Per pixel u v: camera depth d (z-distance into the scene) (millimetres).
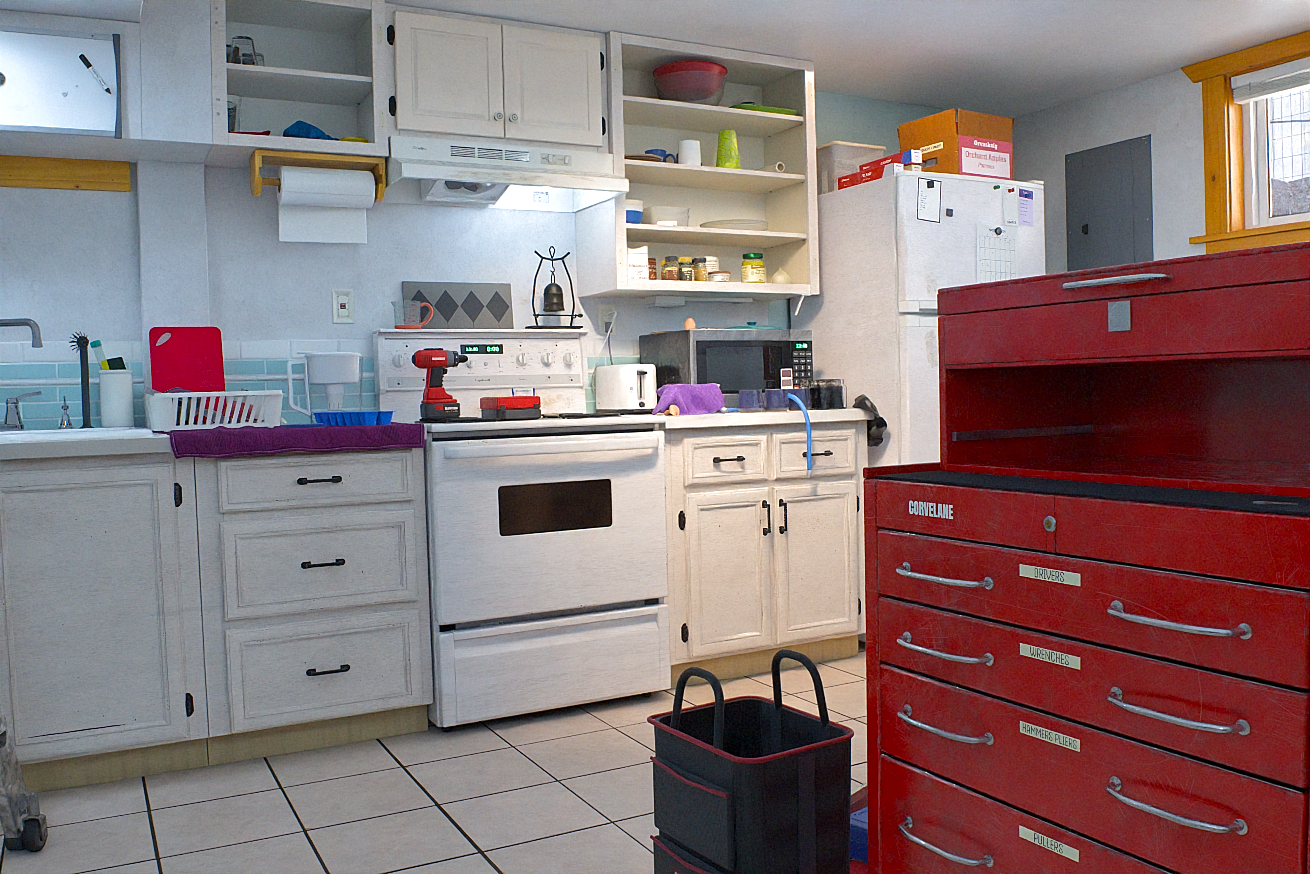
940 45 3891
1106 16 3587
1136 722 1142
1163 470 1352
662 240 4062
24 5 2781
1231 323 1162
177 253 3283
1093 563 1187
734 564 3615
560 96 3584
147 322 3248
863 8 3491
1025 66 4165
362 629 3024
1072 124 4694
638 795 2653
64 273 3178
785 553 3702
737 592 3623
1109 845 1188
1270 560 1004
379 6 3279
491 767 2879
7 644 2603
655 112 3889
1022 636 1281
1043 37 3809
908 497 1453
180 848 2369
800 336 3928
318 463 2955
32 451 2598
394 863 2284
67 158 3154
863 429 3875
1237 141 4063
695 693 3544
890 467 1548
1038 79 4349
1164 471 1337
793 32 3721
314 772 2860
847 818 1643
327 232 3371
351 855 2328
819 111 4480
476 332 3700
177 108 3015
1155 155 4335
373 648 3047
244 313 3429
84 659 2692
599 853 2318
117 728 2728
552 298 3836
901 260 3798
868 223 3941
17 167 3091
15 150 3026
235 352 3409
